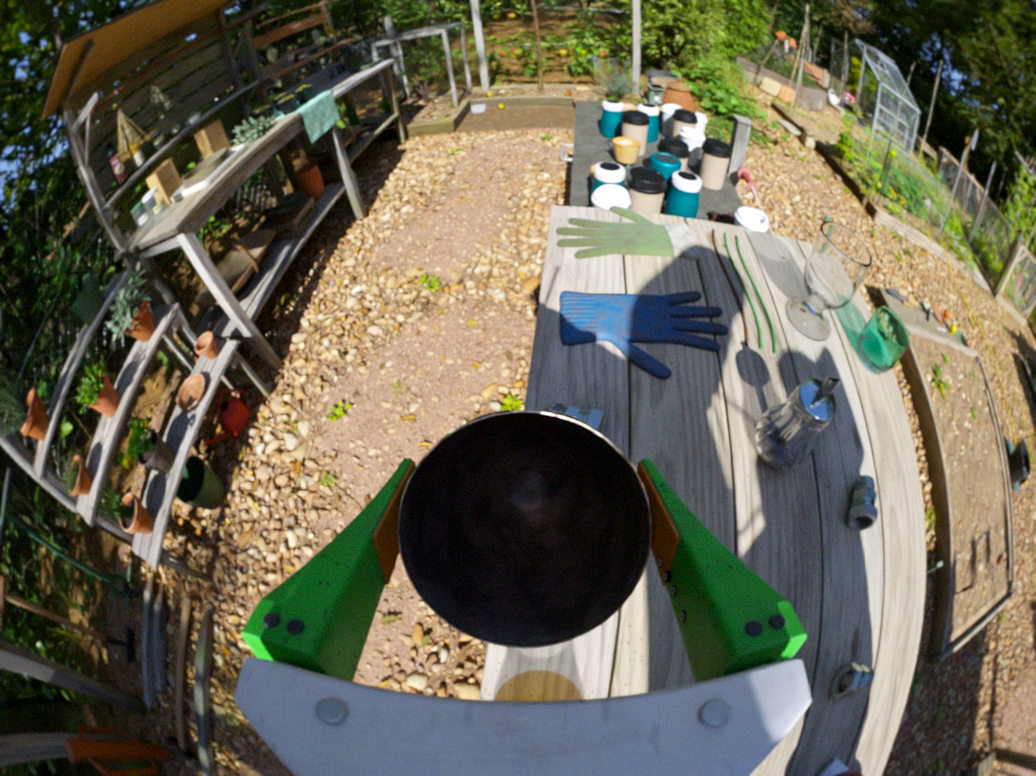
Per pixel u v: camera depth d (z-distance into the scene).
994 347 1.242
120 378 0.914
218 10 0.723
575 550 0.187
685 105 2.185
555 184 2.069
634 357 0.483
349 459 1.290
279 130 1.178
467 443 0.178
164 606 0.946
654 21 2.668
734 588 0.080
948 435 0.974
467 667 0.938
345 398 1.421
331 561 0.093
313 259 1.924
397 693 0.055
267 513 1.202
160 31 0.449
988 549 0.566
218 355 1.199
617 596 0.129
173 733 0.601
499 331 1.524
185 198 0.964
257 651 0.067
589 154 1.112
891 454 0.376
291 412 1.419
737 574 0.084
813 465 0.397
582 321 0.515
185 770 0.485
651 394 0.465
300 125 1.317
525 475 0.220
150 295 1.152
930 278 1.629
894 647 0.230
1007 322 1.368
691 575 0.092
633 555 0.137
